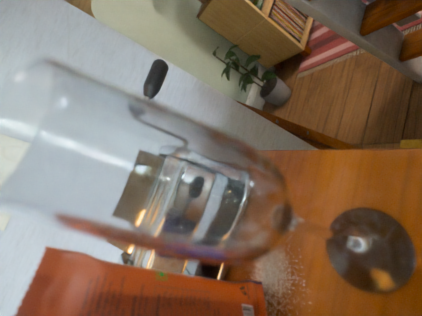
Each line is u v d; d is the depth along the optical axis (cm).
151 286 15.1
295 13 160.9
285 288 20.4
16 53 37.3
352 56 132.7
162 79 28.5
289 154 26.2
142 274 15.3
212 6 148.4
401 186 15.7
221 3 143.6
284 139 64.5
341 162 20.3
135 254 29.6
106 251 43.5
